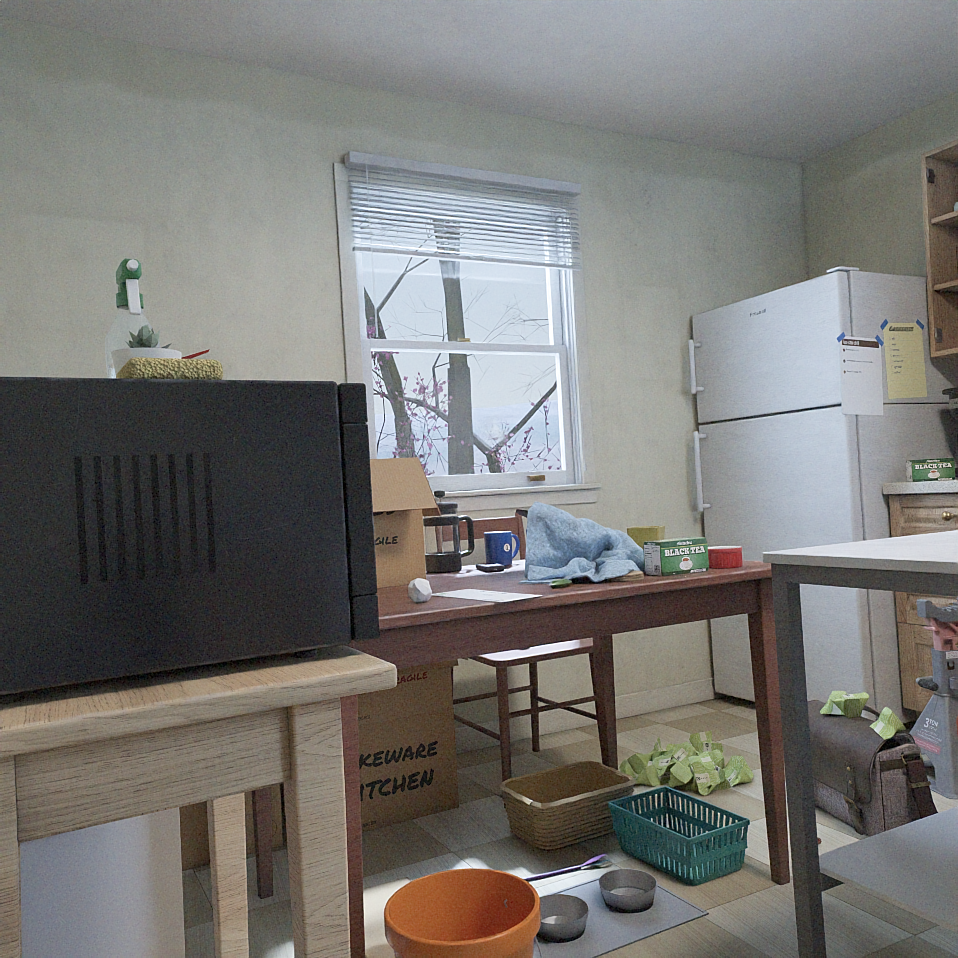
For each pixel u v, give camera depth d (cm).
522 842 238.3
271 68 297.7
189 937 198.3
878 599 314.4
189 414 84.0
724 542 365.9
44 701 78.4
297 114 301.5
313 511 89.4
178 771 81.1
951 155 328.6
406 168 311.6
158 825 134.8
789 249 412.2
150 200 277.8
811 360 322.1
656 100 339.3
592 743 324.8
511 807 242.2
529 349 346.2
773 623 207.1
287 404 88.5
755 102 347.3
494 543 243.4
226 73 290.6
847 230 396.7
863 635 310.1
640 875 206.4
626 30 286.4
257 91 295.2
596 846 233.2
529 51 295.8
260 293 293.2
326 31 276.5
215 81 288.8
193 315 282.7
